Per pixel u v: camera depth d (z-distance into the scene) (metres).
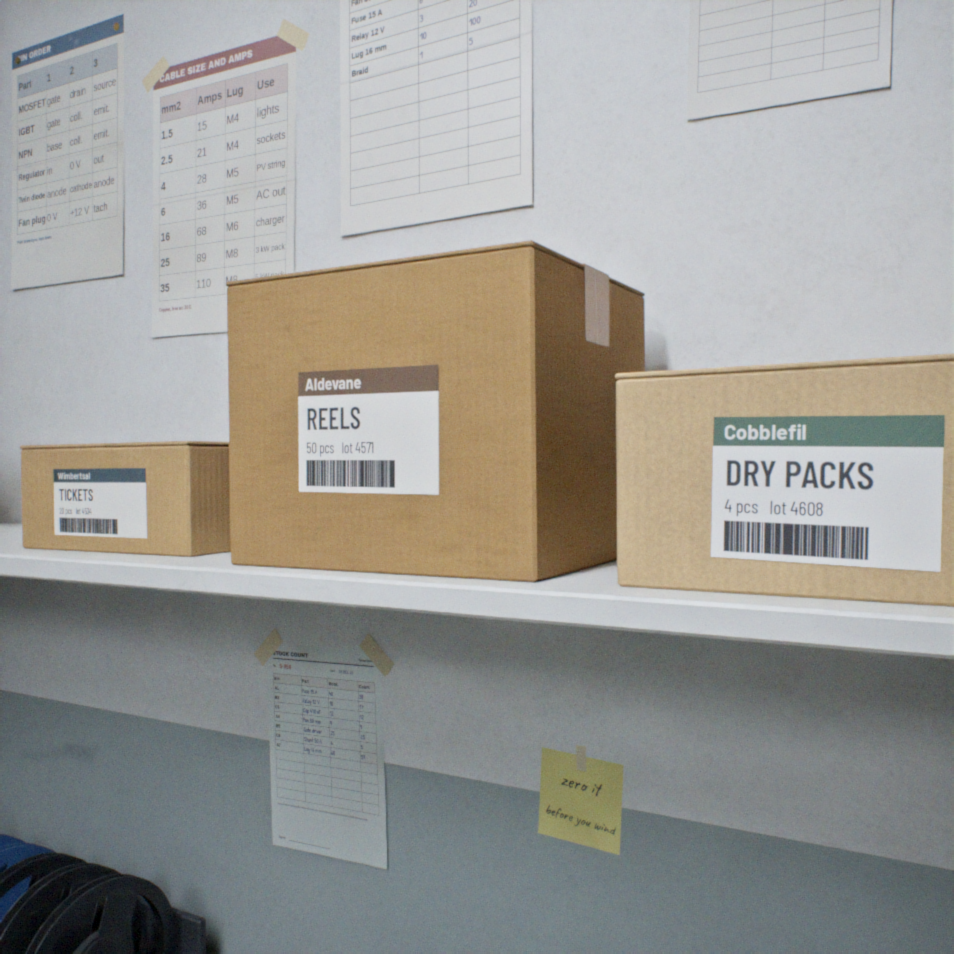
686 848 0.754
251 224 0.978
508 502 0.555
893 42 0.665
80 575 0.714
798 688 0.708
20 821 1.204
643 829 0.773
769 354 0.714
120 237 1.080
